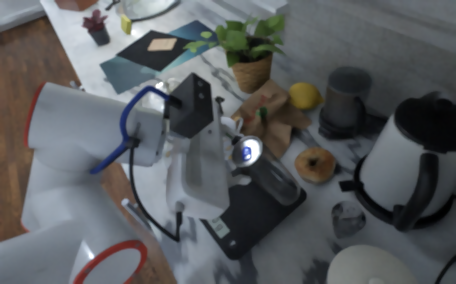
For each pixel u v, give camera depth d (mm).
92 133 319
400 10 260
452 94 568
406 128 441
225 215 608
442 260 510
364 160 596
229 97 884
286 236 577
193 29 1202
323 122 716
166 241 610
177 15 1314
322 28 768
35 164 332
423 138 424
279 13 832
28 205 348
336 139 715
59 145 316
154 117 358
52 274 261
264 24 766
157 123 355
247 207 612
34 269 254
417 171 456
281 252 558
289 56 963
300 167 640
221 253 575
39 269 256
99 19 1163
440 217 536
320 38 794
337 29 726
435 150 411
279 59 973
